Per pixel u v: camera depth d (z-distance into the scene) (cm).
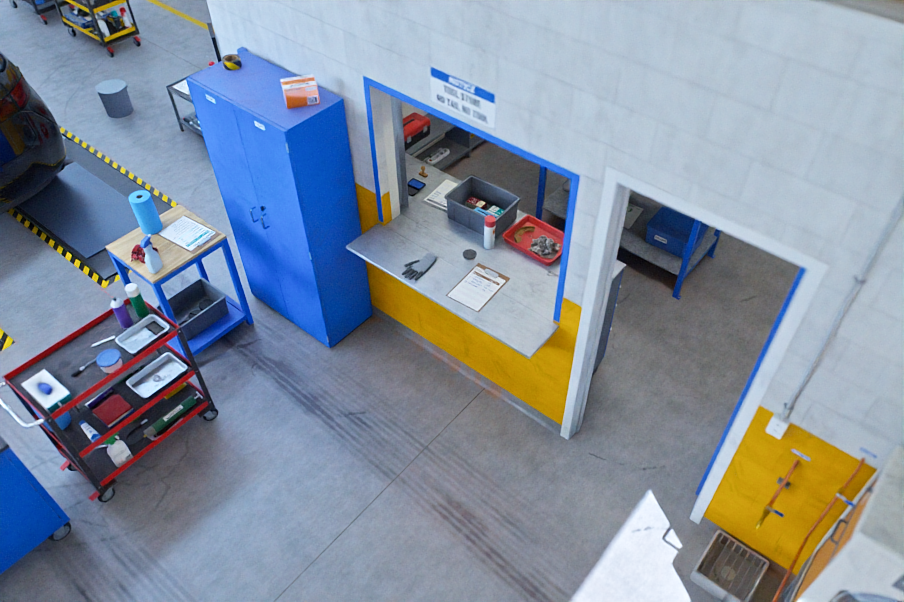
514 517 427.9
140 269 442.6
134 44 807.3
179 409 445.7
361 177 441.9
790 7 229.7
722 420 478.5
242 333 521.0
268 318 531.5
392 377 496.9
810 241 273.7
